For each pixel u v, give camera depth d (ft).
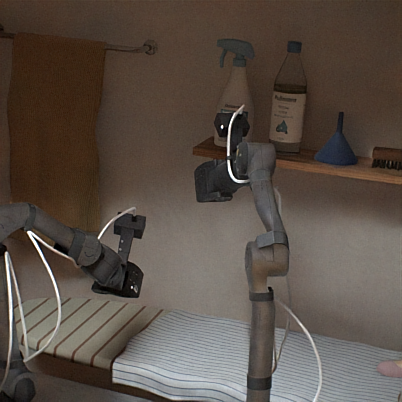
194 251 8.475
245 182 6.331
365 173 7.323
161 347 7.655
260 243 5.799
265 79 7.921
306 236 8.135
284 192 8.101
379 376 7.437
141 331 7.934
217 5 7.894
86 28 8.282
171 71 8.146
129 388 9.003
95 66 7.953
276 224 5.818
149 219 8.531
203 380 7.137
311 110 7.868
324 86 7.789
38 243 8.926
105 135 8.466
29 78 8.135
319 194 8.015
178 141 8.276
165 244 8.543
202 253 8.457
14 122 8.284
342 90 7.754
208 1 7.908
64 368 9.164
